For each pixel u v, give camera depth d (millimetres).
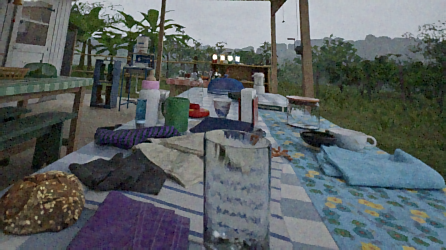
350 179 520
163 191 438
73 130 2517
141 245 295
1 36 4457
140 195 420
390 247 334
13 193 346
